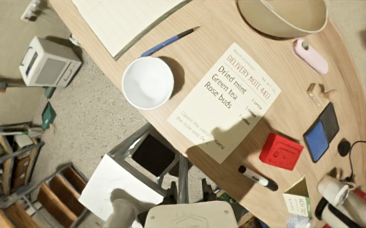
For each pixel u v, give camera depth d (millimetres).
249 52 262
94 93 1201
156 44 262
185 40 261
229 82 267
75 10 252
